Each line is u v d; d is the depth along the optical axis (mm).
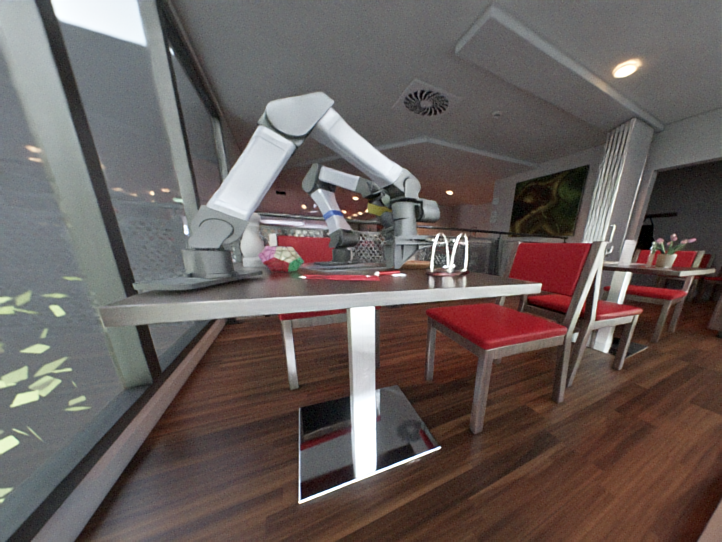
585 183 3434
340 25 1599
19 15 587
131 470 675
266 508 590
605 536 554
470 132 3013
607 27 1551
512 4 1426
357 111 2623
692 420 955
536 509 607
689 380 1261
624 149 2524
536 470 715
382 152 3590
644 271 1244
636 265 1595
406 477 680
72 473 557
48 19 623
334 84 2192
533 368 1335
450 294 454
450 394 1073
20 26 591
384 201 706
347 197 7657
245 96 2417
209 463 703
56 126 653
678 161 2625
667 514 606
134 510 576
